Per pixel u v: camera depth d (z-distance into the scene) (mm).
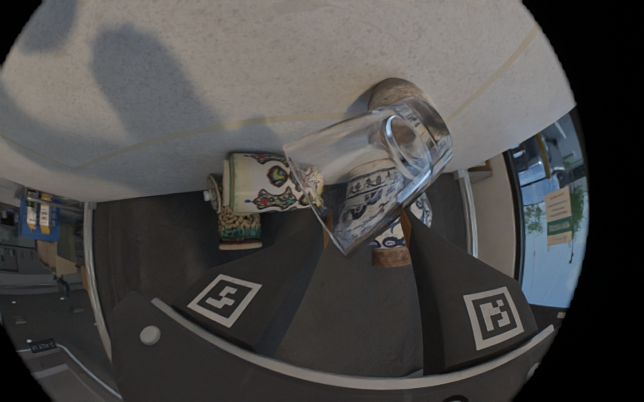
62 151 199
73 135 177
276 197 344
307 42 138
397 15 91
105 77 116
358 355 516
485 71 107
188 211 648
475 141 314
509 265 472
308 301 575
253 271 63
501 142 287
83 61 79
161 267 622
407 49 128
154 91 168
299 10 103
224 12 98
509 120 180
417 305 544
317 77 186
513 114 155
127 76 131
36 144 131
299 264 65
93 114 160
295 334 548
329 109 250
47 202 401
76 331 1181
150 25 86
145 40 99
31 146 123
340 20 110
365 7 92
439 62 131
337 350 521
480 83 133
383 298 567
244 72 172
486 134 267
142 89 158
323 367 512
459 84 153
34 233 391
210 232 642
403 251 385
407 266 571
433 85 172
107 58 96
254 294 52
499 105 155
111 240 631
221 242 474
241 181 317
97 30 60
